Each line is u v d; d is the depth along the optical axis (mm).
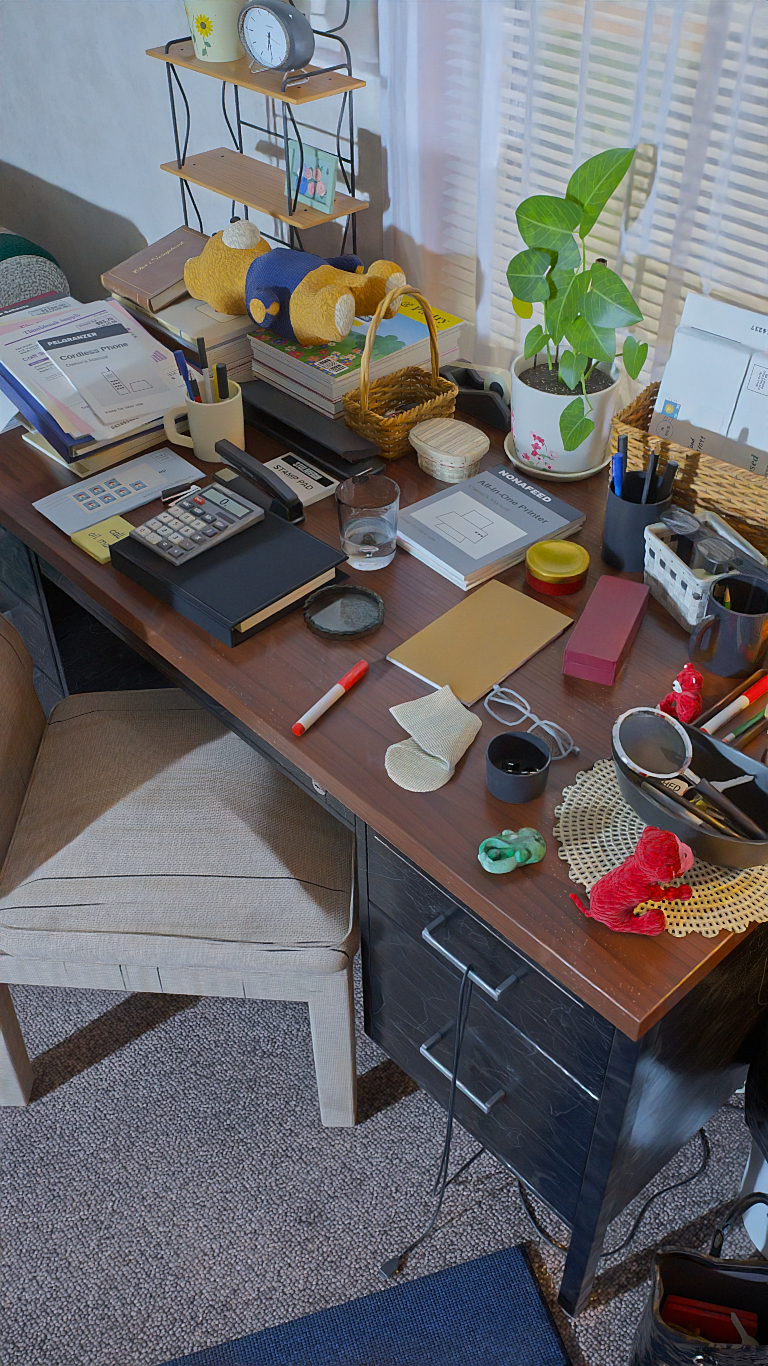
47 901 1512
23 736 1726
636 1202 1691
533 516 1622
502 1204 1690
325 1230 1664
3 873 1564
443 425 1750
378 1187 1710
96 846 1537
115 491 1700
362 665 1413
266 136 2174
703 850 1170
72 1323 1575
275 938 1486
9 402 1785
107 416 1712
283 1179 1720
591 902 1142
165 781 1596
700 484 1525
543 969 1174
